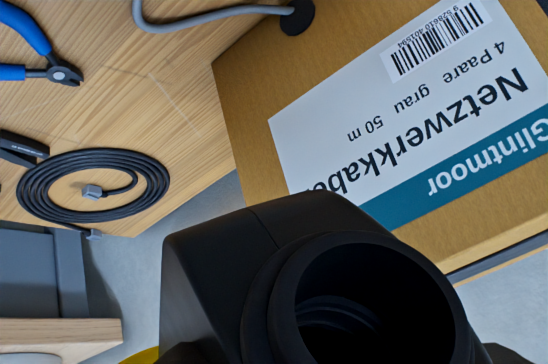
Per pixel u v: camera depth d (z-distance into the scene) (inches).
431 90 9.08
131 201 19.89
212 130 16.76
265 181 11.38
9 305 20.80
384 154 9.49
